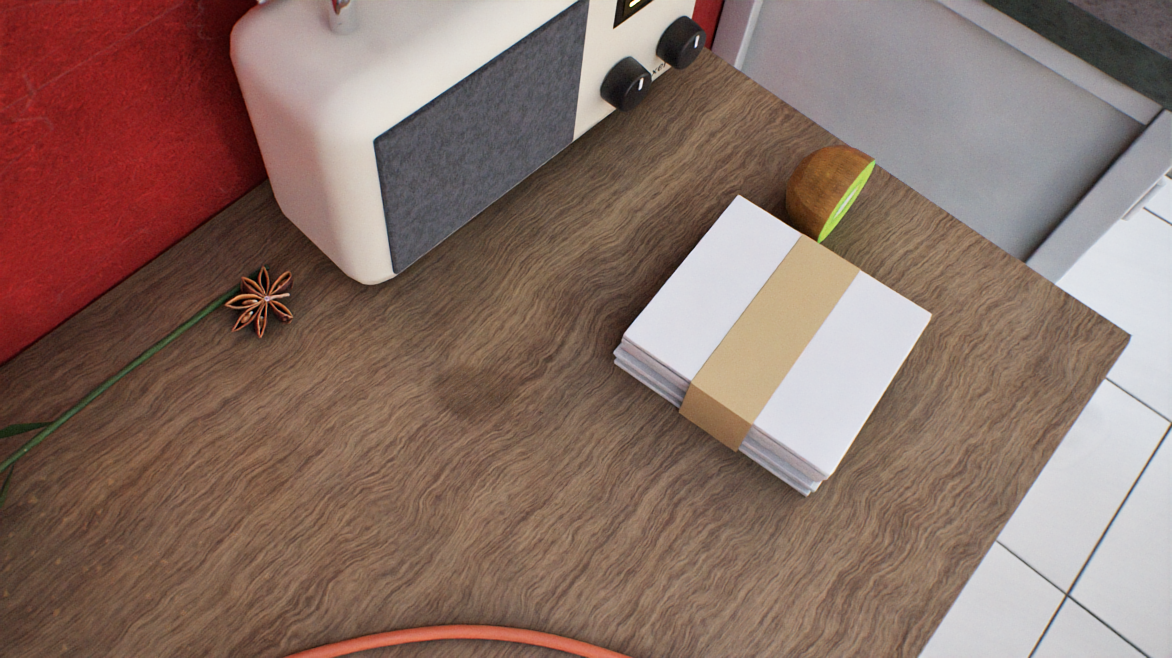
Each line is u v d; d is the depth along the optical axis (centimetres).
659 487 50.3
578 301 55.2
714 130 62.1
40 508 47.2
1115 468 148.5
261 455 49.3
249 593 46.1
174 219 53.7
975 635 134.5
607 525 49.1
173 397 50.4
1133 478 148.0
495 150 50.7
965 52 83.7
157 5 44.1
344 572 46.9
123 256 52.4
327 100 41.4
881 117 94.3
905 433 53.0
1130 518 144.9
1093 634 136.1
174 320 52.5
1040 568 139.9
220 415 50.1
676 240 57.8
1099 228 84.2
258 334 51.7
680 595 47.7
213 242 55.0
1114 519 144.8
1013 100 83.6
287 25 42.7
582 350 53.7
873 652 47.2
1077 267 166.0
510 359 53.1
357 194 45.0
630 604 47.3
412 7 43.9
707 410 50.3
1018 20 77.0
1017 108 83.8
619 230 57.8
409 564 47.3
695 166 60.6
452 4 44.2
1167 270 167.2
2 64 40.2
